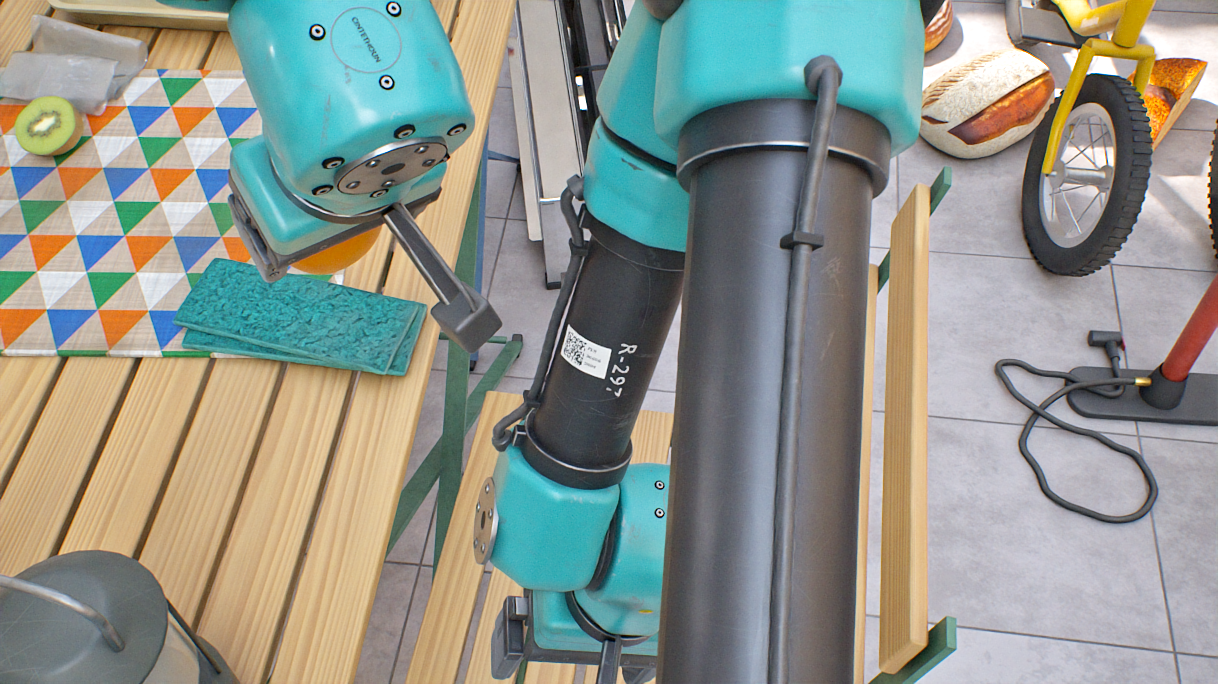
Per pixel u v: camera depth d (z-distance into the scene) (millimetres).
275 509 895
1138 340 1866
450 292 591
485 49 1211
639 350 599
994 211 2038
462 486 1215
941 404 1803
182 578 863
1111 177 1858
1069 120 1906
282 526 886
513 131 2191
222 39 1227
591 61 1994
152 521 904
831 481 400
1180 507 1690
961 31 2323
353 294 992
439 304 593
